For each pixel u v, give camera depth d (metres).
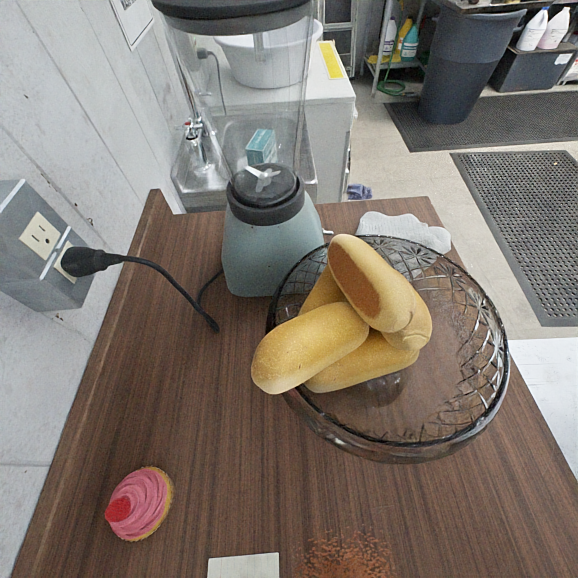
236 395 0.399
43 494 0.285
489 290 1.496
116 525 0.282
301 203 0.389
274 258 0.413
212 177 0.741
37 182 0.314
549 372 0.570
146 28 0.602
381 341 0.290
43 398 0.301
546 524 0.310
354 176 2.099
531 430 0.362
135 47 0.557
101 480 0.344
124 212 0.477
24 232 0.240
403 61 2.827
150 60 0.620
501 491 0.328
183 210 0.748
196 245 0.567
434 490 0.331
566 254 1.605
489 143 2.269
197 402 0.396
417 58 3.094
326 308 0.265
